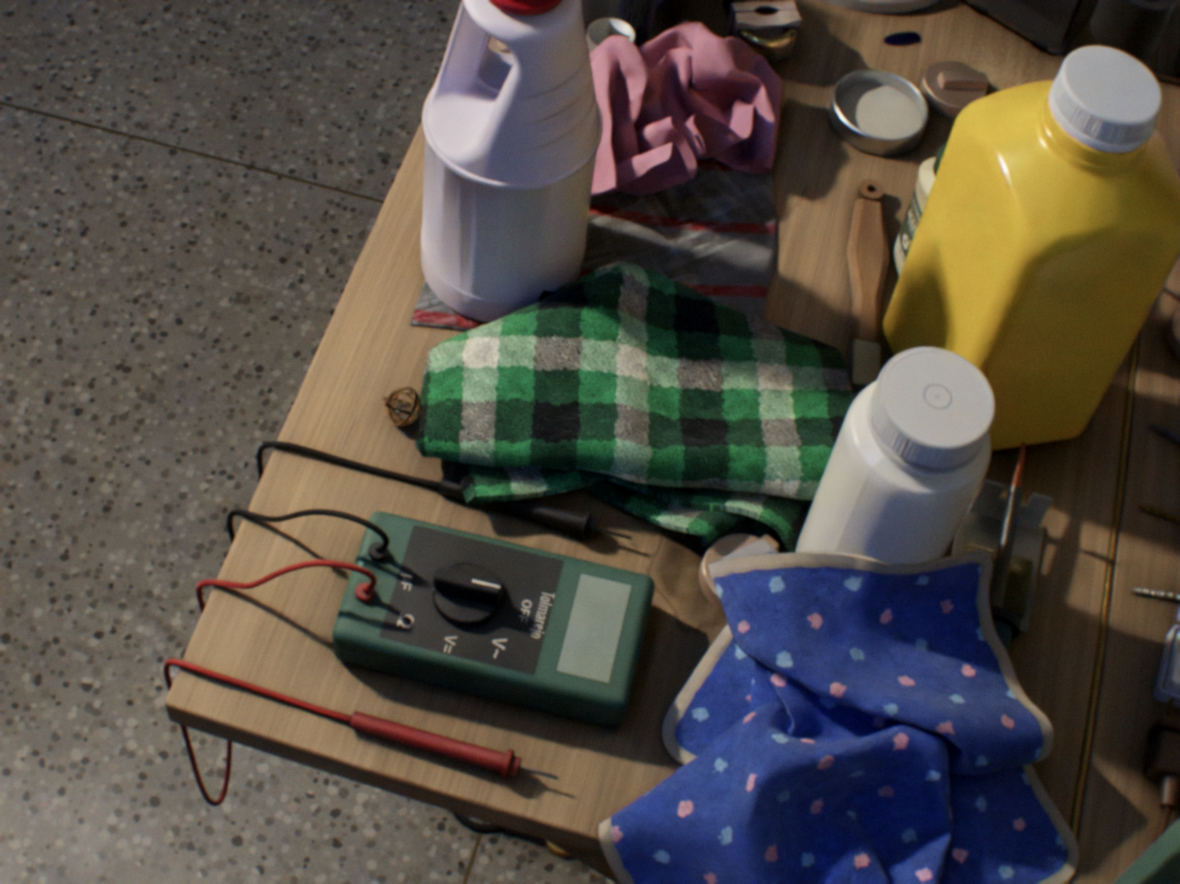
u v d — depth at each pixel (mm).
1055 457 999
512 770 856
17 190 2181
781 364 981
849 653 863
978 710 846
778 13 1133
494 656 869
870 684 852
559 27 862
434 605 882
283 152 2248
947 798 839
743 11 1131
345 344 1005
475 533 942
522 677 865
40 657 1825
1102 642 932
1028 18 1181
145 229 2161
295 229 2178
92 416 2001
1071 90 810
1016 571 942
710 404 961
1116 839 866
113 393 2021
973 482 817
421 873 1729
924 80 1150
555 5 858
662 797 849
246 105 2290
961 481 813
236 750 1787
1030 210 835
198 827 1735
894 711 838
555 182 924
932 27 1196
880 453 817
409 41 2378
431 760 867
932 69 1156
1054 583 951
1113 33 956
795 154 1115
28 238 2139
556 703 871
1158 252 854
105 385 2026
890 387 806
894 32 1189
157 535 1921
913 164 1120
